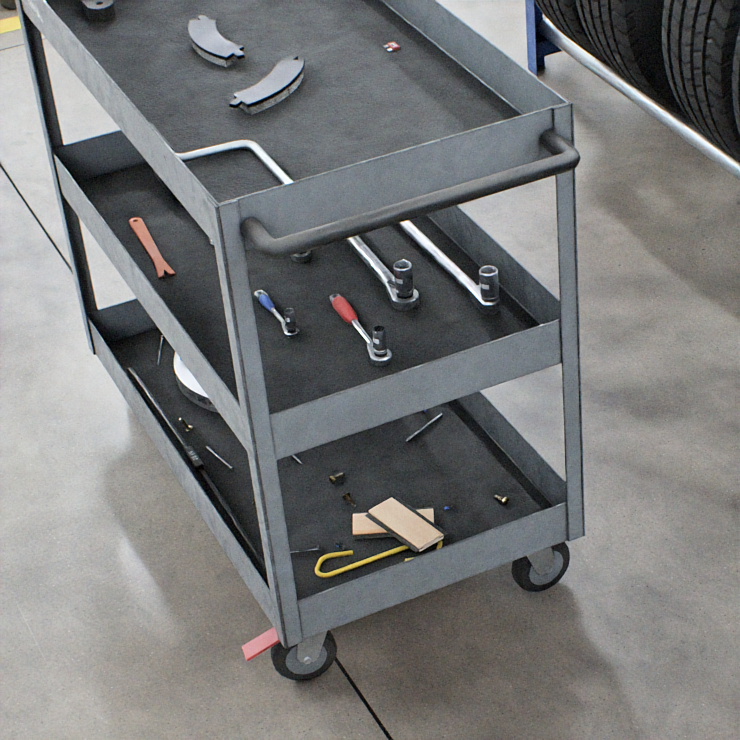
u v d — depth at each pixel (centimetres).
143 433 341.7
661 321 360.8
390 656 291.2
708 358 350.1
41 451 339.2
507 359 265.8
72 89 456.7
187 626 299.4
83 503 326.3
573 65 450.8
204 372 266.3
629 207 395.8
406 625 296.6
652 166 409.2
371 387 257.3
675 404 339.2
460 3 483.1
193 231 306.3
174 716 283.5
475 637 293.5
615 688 282.8
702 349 352.5
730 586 299.5
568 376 272.3
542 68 450.5
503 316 280.8
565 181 253.4
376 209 233.6
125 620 301.4
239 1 297.1
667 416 336.5
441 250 296.9
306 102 267.6
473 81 269.8
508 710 280.4
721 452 327.2
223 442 315.6
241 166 253.6
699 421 334.7
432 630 295.4
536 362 268.6
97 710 285.5
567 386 273.2
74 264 328.1
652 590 299.8
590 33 394.4
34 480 332.4
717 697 280.0
